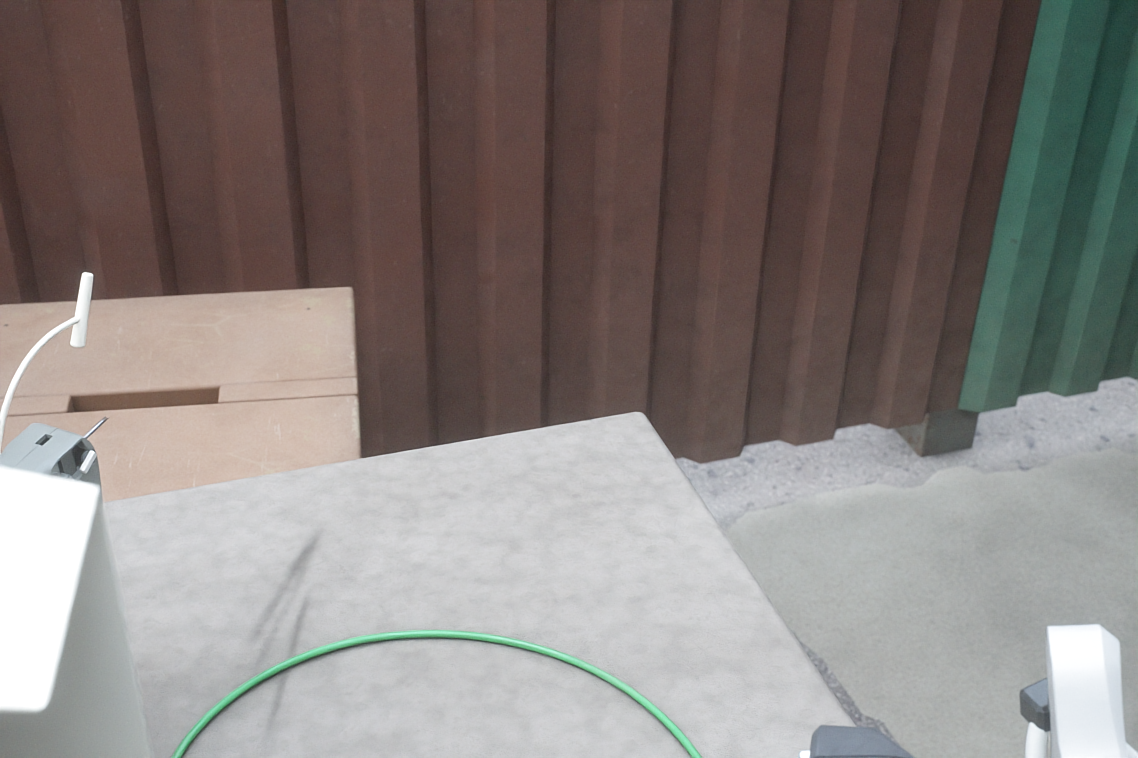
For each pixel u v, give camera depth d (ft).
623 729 2.006
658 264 4.905
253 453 3.274
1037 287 5.506
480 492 2.468
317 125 4.256
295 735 1.978
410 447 4.926
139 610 2.186
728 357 5.185
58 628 0.826
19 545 0.843
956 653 4.893
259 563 2.290
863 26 4.632
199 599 2.212
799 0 4.571
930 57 4.854
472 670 2.097
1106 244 5.507
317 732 1.984
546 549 2.341
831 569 5.260
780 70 4.617
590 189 4.687
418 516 2.406
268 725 1.992
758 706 2.051
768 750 1.979
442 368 4.868
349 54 4.145
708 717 2.030
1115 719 1.300
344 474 2.501
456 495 2.459
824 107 4.807
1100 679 1.299
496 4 4.179
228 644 2.129
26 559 0.840
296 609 2.199
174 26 3.961
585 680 2.086
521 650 2.136
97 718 0.960
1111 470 5.846
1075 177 5.350
